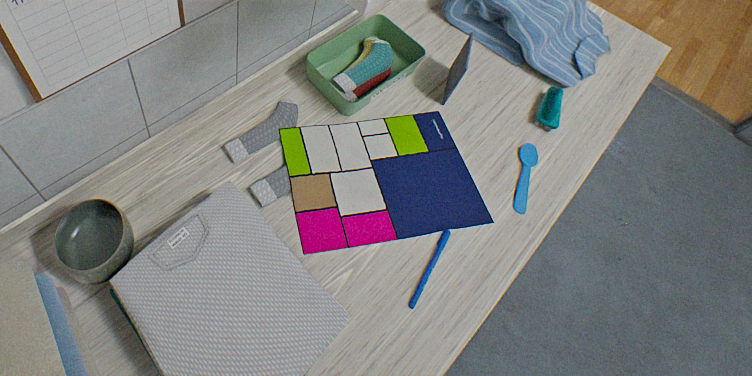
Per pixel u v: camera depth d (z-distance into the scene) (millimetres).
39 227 718
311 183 784
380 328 630
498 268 688
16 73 512
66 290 660
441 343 616
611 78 967
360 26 995
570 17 1028
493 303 652
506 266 690
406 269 688
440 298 658
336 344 616
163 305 590
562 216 1588
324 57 974
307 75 948
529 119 890
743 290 1399
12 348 449
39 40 491
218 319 579
